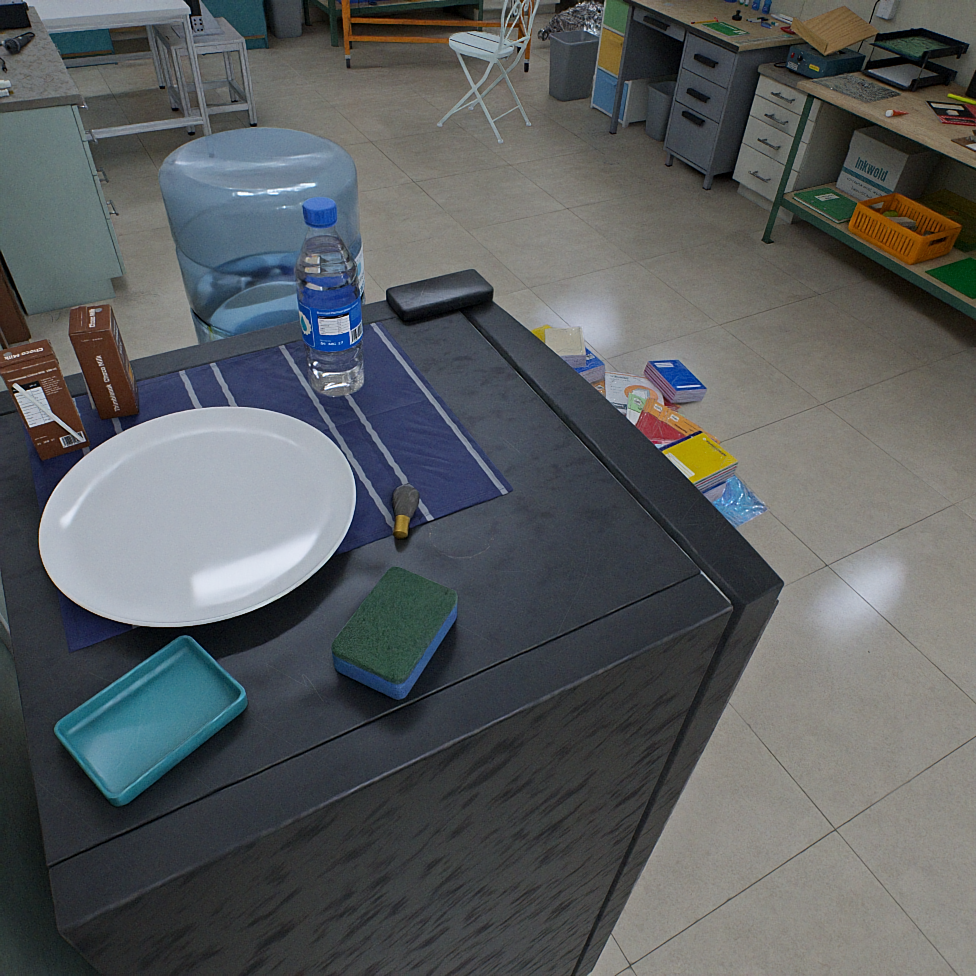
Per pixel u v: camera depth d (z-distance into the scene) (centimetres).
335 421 82.7
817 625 228.5
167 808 53.4
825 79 351.2
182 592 64.9
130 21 378.9
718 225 407.9
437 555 70.5
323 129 473.3
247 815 53.4
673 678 71.7
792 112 382.5
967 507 266.7
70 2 382.0
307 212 72.3
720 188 440.6
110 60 484.0
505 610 66.6
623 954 165.3
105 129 403.6
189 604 64.1
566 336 306.1
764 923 170.8
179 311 327.7
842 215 363.3
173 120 416.3
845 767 197.5
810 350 329.7
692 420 292.8
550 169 447.8
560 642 64.5
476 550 71.1
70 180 296.2
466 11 658.0
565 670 62.7
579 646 64.3
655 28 430.0
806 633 226.3
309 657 62.4
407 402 85.5
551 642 64.5
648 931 168.6
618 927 168.9
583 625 66.1
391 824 61.7
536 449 81.3
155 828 52.5
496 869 82.6
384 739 57.8
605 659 63.6
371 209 401.8
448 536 72.2
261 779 55.2
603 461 82.2
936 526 259.6
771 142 398.7
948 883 178.7
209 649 62.5
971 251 348.5
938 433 294.4
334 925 69.8
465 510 74.6
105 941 51.2
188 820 52.9
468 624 65.4
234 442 78.2
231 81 484.5
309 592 66.9
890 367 323.7
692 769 96.2
